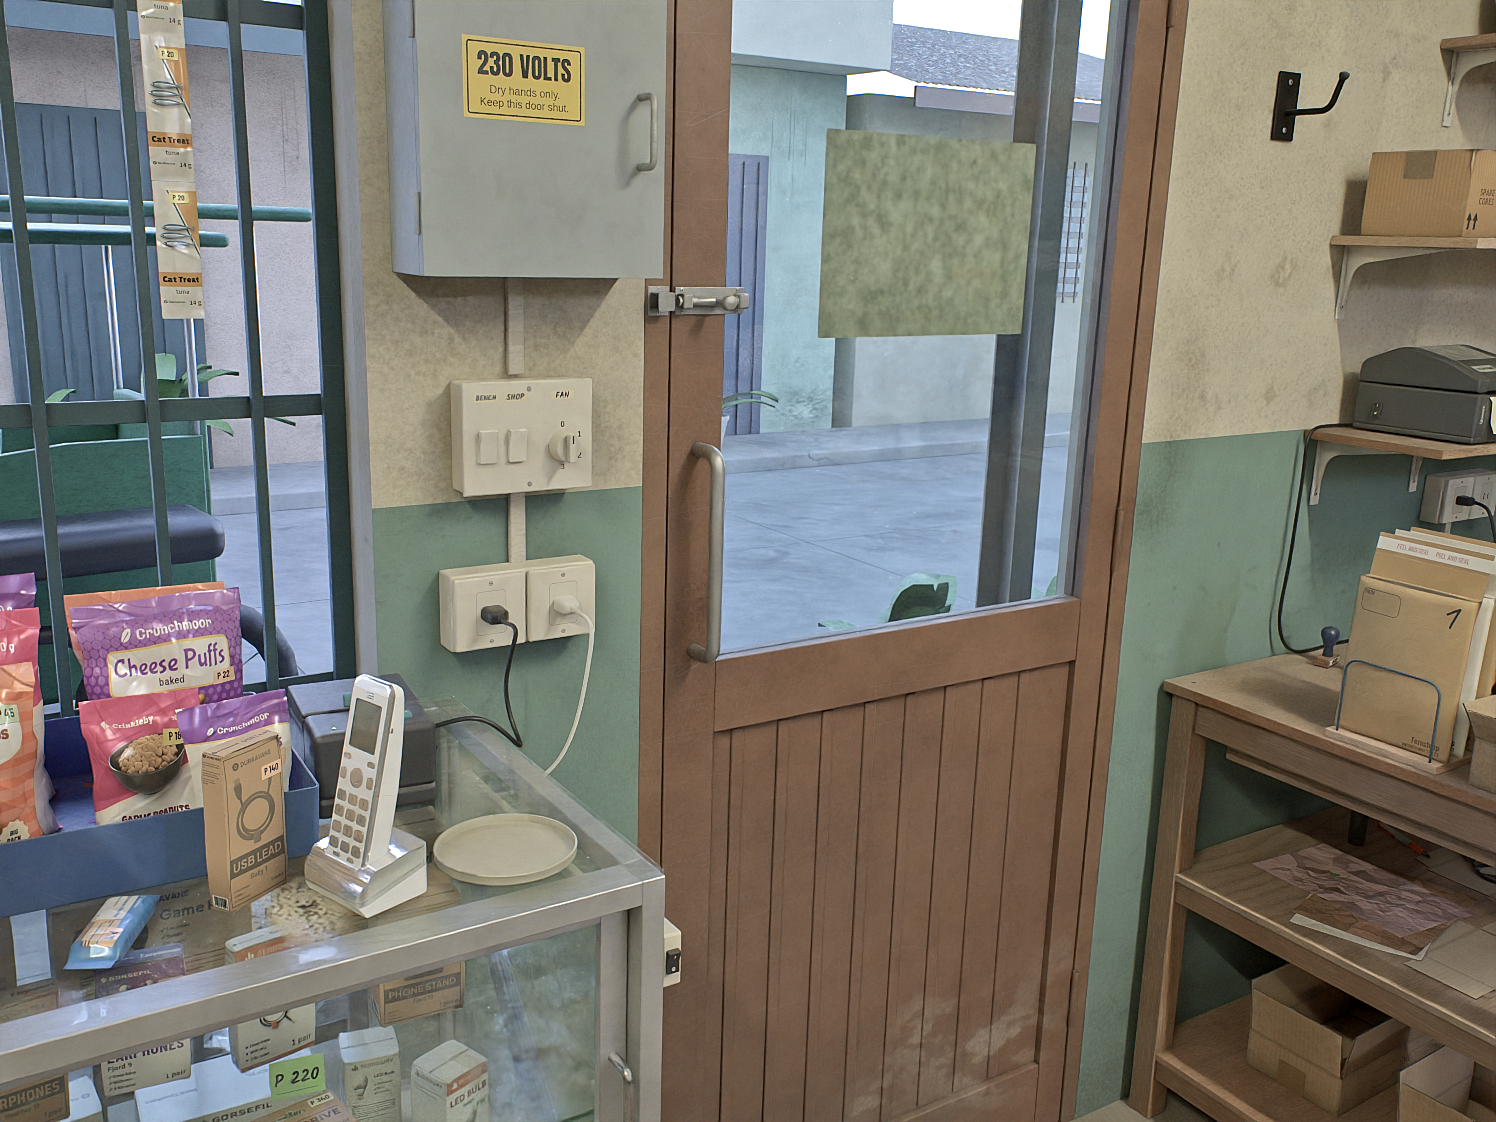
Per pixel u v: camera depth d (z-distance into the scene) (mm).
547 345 1530
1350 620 2518
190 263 1237
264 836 1066
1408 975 2000
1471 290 2493
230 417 1449
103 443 3694
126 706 1131
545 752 1644
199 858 1098
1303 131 2147
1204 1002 2532
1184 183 2028
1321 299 2265
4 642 1110
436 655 1539
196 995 951
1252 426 2241
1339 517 2429
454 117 1321
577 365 1555
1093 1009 2353
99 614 1161
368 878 1039
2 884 1027
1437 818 1892
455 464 1487
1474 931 2131
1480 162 2057
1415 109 2287
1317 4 2099
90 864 1056
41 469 1352
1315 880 2278
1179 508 2187
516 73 1344
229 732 1129
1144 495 2134
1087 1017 2348
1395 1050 2284
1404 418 2250
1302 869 2319
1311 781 2102
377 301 1416
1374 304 2346
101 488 3715
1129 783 2272
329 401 1490
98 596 1230
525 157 1368
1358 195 2256
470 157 1337
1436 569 1907
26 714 1083
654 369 1610
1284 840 2431
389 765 1051
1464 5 2295
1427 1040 2344
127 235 3591
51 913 1252
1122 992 2387
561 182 1394
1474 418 2159
